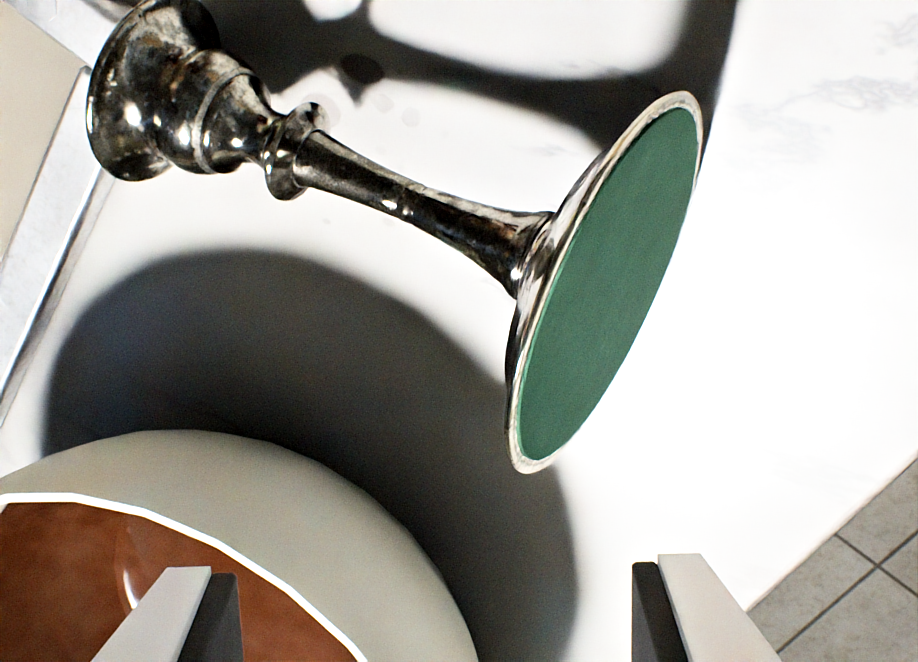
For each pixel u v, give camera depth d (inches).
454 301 12.17
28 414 14.88
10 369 14.10
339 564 11.21
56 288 13.51
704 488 12.08
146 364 13.91
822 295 10.85
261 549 10.87
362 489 12.89
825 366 11.12
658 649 3.44
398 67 11.33
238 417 13.77
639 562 3.90
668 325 11.48
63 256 13.15
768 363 11.30
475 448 12.83
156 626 3.58
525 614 13.53
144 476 11.38
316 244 12.45
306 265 12.60
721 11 10.14
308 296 12.75
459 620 12.50
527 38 10.80
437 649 11.59
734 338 11.31
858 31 9.85
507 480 12.86
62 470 11.67
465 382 12.53
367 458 13.38
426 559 12.69
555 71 10.83
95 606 15.19
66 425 14.74
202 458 11.79
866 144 10.19
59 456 12.22
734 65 10.29
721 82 10.38
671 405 11.82
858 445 11.33
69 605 15.04
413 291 12.29
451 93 11.26
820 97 10.16
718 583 3.72
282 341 13.11
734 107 10.43
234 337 13.31
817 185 10.47
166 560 14.65
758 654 3.33
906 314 10.67
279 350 13.18
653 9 10.32
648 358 11.70
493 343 12.22
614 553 12.78
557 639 13.52
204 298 13.23
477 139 11.36
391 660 10.97
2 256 13.85
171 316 13.49
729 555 12.31
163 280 13.32
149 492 11.13
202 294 13.22
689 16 10.25
